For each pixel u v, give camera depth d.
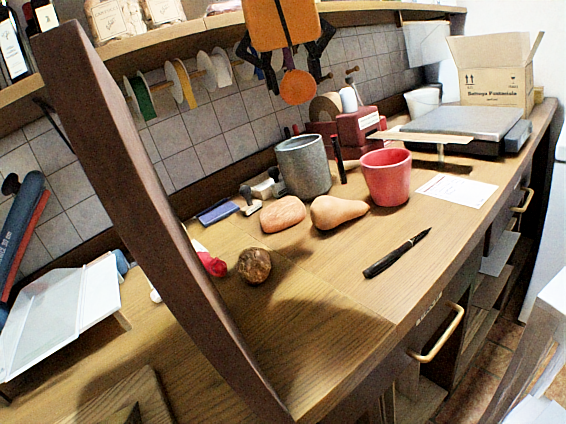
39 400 0.318
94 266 0.569
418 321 0.378
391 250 0.436
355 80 1.064
